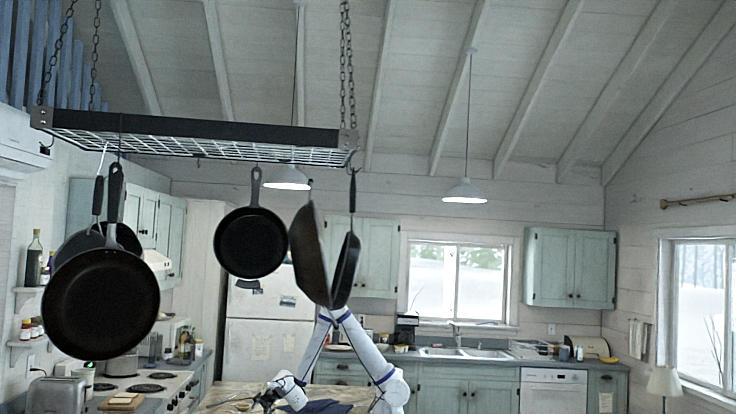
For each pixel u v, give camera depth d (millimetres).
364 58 5095
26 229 3209
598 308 5955
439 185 6251
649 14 4650
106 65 5230
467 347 6095
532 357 5765
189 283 5343
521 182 6306
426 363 5543
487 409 5562
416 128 5885
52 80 4250
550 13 4654
